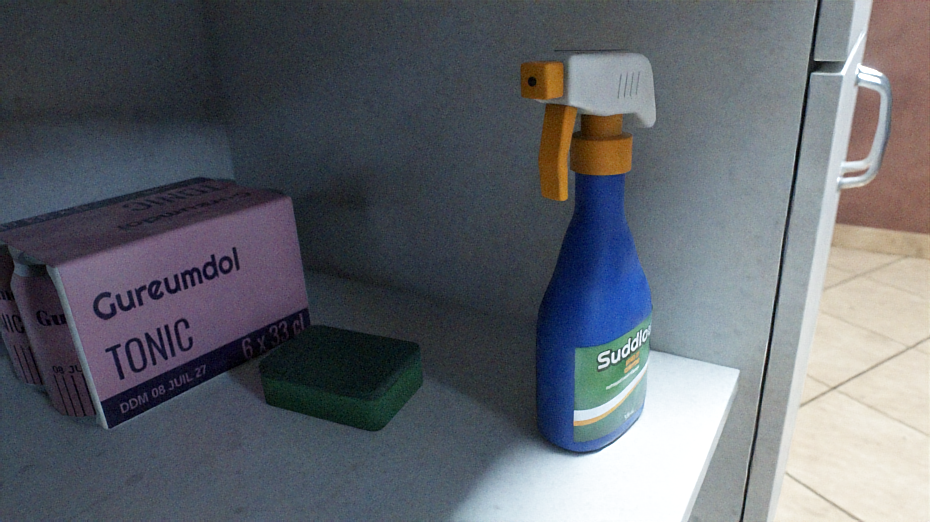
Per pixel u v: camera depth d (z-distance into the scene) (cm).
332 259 63.0
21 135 48.7
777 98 37.4
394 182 55.3
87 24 51.6
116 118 54.9
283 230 47.9
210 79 62.3
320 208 61.3
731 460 47.4
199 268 42.8
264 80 59.4
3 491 35.0
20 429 40.5
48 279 36.4
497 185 49.9
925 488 100.2
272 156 62.4
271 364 41.2
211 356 44.9
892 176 186.9
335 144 57.4
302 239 64.3
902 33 173.7
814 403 123.1
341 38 52.9
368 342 43.6
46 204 51.1
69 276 36.2
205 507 33.5
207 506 33.6
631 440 37.6
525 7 43.7
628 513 32.1
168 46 58.0
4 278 40.3
